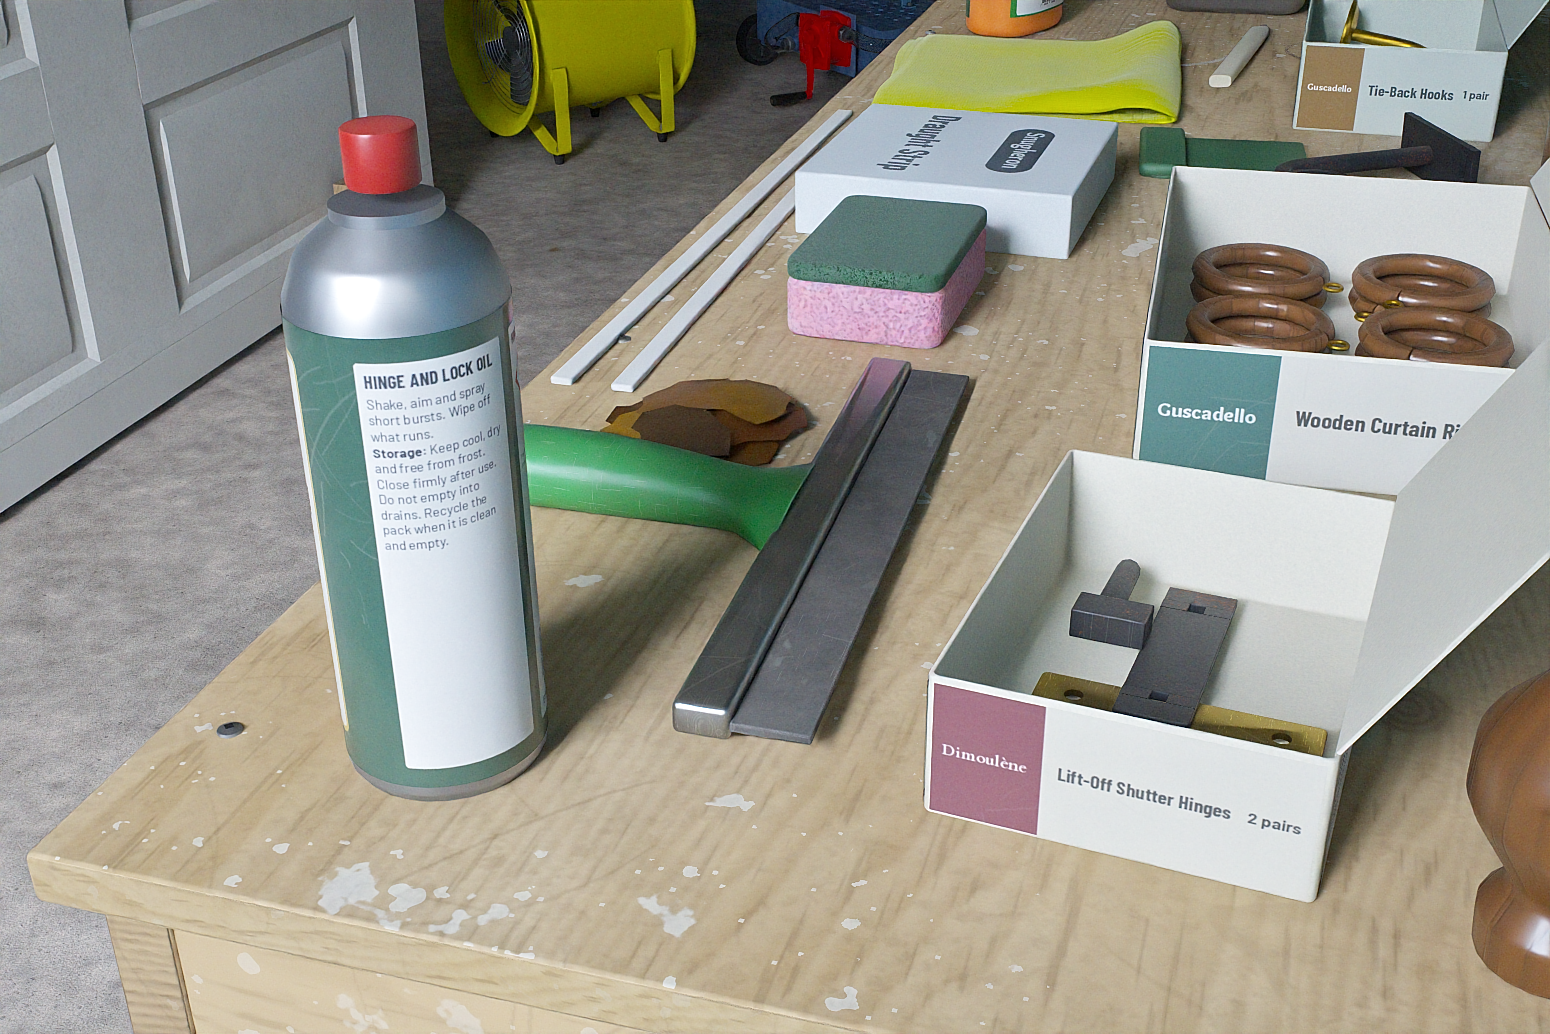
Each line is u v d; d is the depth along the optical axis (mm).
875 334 705
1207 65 1116
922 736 466
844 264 699
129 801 445
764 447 621
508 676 435
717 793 445
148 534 2232
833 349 705
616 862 421
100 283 2372
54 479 2374
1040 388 668
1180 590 519
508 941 397
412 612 415
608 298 2961
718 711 456
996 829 431
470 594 417
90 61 2296
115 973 1519
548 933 399
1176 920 401
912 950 393
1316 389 575
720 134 3849
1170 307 739
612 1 3597
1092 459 526
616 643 509
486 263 396
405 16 3069
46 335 2286
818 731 469
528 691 444
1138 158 936
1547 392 424
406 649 420
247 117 2656
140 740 1829
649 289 759
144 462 2418
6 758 1803
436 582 412
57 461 2335
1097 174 844
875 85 1080
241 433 2499
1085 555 541
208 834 433
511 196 3469
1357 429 578
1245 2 1239
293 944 412
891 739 465
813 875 416
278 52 2717
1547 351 450
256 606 2070
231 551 2190
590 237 3243
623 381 671
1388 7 1119
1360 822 432
